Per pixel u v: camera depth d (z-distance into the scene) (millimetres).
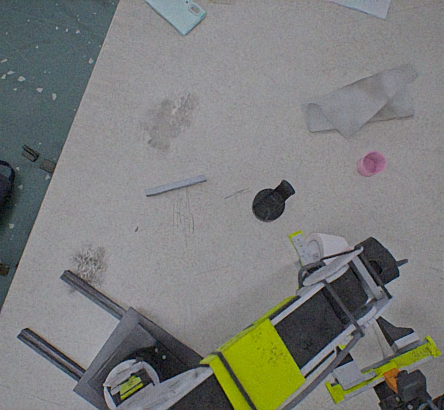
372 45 892
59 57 1649
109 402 664
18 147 1586
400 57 888
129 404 384
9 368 774
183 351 757
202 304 798
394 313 800
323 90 874
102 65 876
